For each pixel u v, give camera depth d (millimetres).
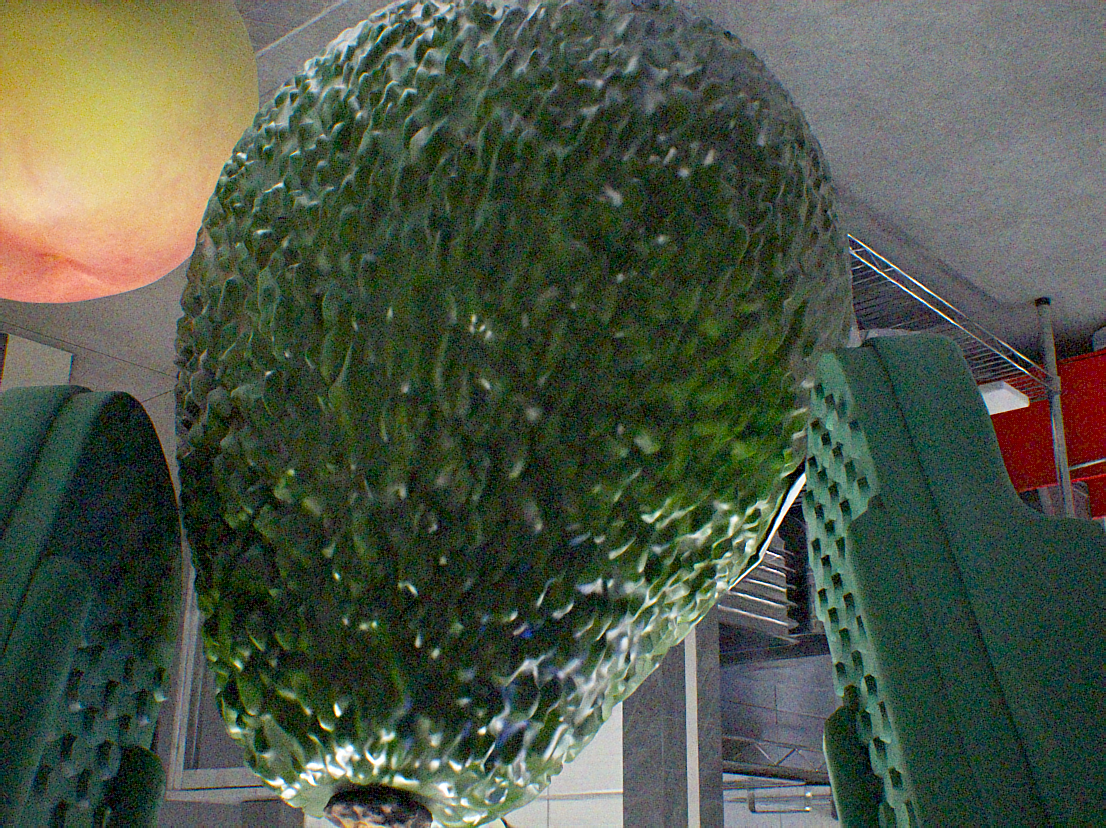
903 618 86
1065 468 2481
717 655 1404
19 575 92
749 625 1618
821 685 2417
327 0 299
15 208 247
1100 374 2655
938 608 85
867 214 2283
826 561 116
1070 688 79
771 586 1699
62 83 238
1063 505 2461
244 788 2445
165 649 120
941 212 2274
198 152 256
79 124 240
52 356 2877
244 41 269
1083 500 2839
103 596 104
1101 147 2071
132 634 111
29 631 88
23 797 82
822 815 2327
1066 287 2553
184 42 250
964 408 100
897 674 83
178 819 3397
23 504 97
